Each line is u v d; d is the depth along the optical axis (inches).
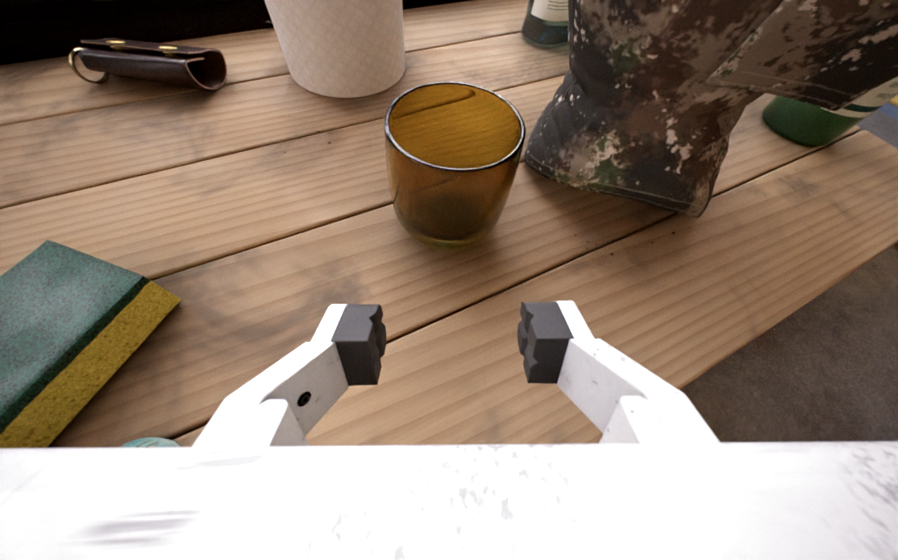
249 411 2.38
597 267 8.99
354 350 3.13
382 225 9.23
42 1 11.92
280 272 8.24
